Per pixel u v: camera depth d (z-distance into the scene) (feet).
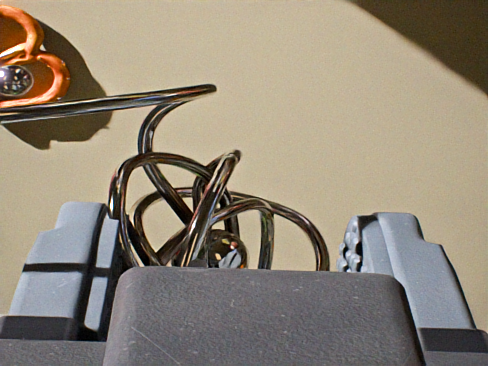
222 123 1.440
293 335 0.367
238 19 1.376
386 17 1.362
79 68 1.419
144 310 0.376
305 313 0.380
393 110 1.416
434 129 1.424
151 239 1.525
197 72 1.411
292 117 1.430
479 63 1.380
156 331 0.365
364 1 1.355
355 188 1.469
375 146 1.440
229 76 1.410
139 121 1.447
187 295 0.387
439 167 1.447
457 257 1.505
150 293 0.387
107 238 0.583
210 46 1.394
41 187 1.501
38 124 1.459
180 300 0.383
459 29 1.362
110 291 0.554
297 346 0.362
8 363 0.445
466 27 1.360
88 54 1.410
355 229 0.627
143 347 0.357
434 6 1.351
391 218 0.618
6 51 1.401
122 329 0.367
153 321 0.371
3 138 1.471
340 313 0.381
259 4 1.365
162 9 1.377
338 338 0.367
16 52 1.397
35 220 1.524
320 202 1.482
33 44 1.386
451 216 1.478
